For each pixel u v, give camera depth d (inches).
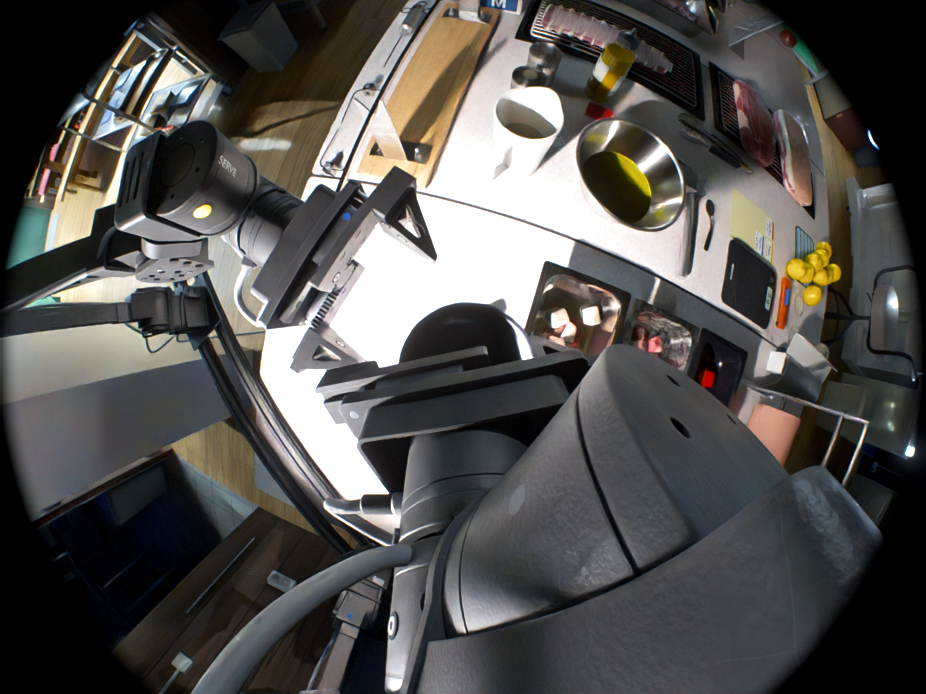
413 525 2.96
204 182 3.62
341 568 2.07
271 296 5.80
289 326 7.24
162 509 61.50
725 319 20.41
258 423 22.96
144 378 25.87
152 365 28.23
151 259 5.01
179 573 67.21
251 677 19.57
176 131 3.22
